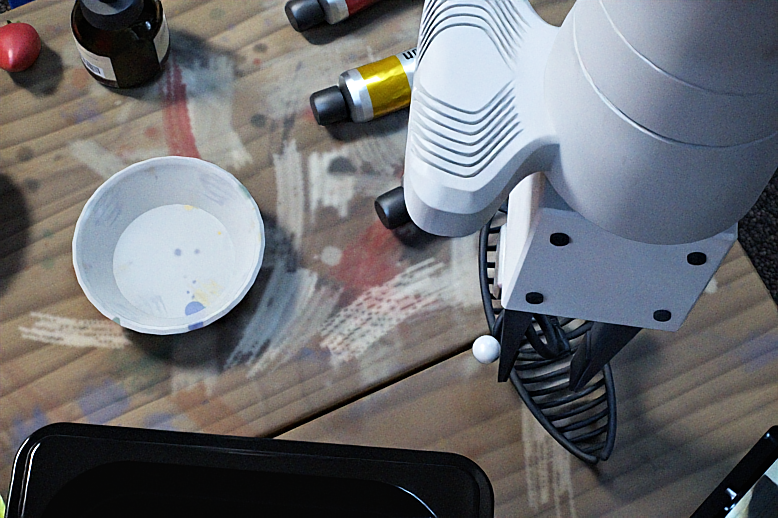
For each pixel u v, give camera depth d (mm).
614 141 437
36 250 716
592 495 670
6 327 701
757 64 391
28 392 689
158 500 601
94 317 703
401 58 729
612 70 419
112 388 690
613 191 453
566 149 457
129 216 714
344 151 735
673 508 668
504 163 454
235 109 744
